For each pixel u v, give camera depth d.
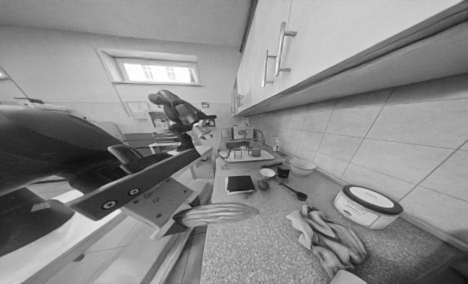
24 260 0.219
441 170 0.231
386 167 0.311
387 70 0.185
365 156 0.356
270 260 0.203
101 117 1.730
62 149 0.095
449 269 0.167
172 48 1.487
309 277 0.180
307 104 0.576
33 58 1.327
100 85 1.546
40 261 0.217
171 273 0.612
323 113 0.490
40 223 0.265
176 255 0.620
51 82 1.450
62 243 0.249
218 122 2.078
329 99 0.455
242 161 0.682
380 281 0.175
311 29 0.197
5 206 0.228
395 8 0.104
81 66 1.426
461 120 0.208
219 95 1.859
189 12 1.073
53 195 1.289
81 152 0.107
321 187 0.417
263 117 1.217
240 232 0.254
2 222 0.225
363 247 0.211
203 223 0.152
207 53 1.572
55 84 1.466
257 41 0.458
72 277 0.603
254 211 0.147
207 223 0.152
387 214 0.228
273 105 0.619
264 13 0.372
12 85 1.405
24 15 1.077
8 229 0.231
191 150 0.161
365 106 0.344
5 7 1.000
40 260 0.219
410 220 0.271
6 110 0.080
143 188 0.093
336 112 0.434
